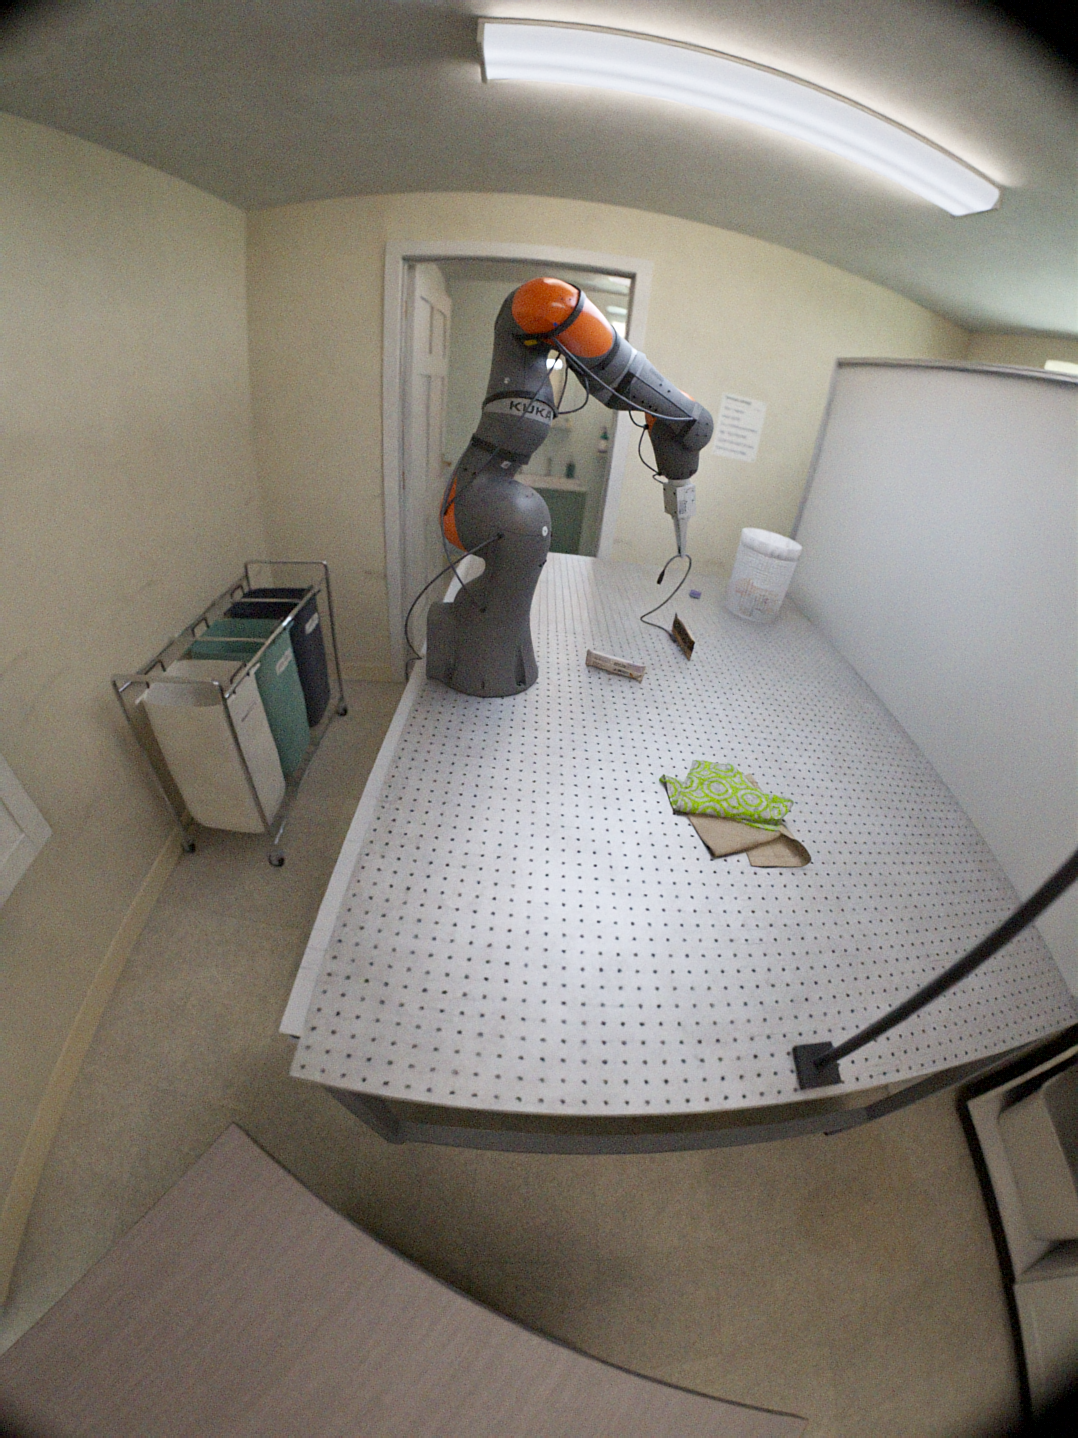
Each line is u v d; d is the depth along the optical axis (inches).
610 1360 22.47
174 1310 10.54
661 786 35.11
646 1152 33.87
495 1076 19.24
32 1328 6.77
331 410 71.44
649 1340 23.80
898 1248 26.23
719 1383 19.11
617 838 31.01
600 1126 42.06
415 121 29.65
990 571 31.68
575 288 27.10
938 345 54.85
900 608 45.05
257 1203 15.96
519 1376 10.62
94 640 45.31
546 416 32.21
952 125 11.99
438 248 54.98
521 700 42.50
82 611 42.74
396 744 37.00
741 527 81.87
